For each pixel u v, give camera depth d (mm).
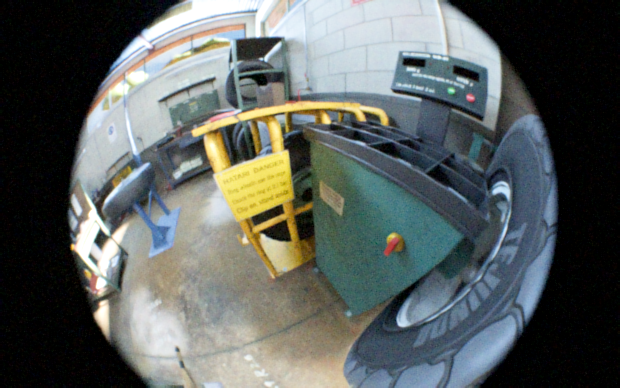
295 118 1515
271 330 645
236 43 756
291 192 587
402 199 228
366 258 399
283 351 546
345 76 758
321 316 720
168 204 1647
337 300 793
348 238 452
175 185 2130
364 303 525
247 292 829
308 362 495
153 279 728
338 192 404
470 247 186
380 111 643
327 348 562
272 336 616
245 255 1057
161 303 589
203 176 2234
